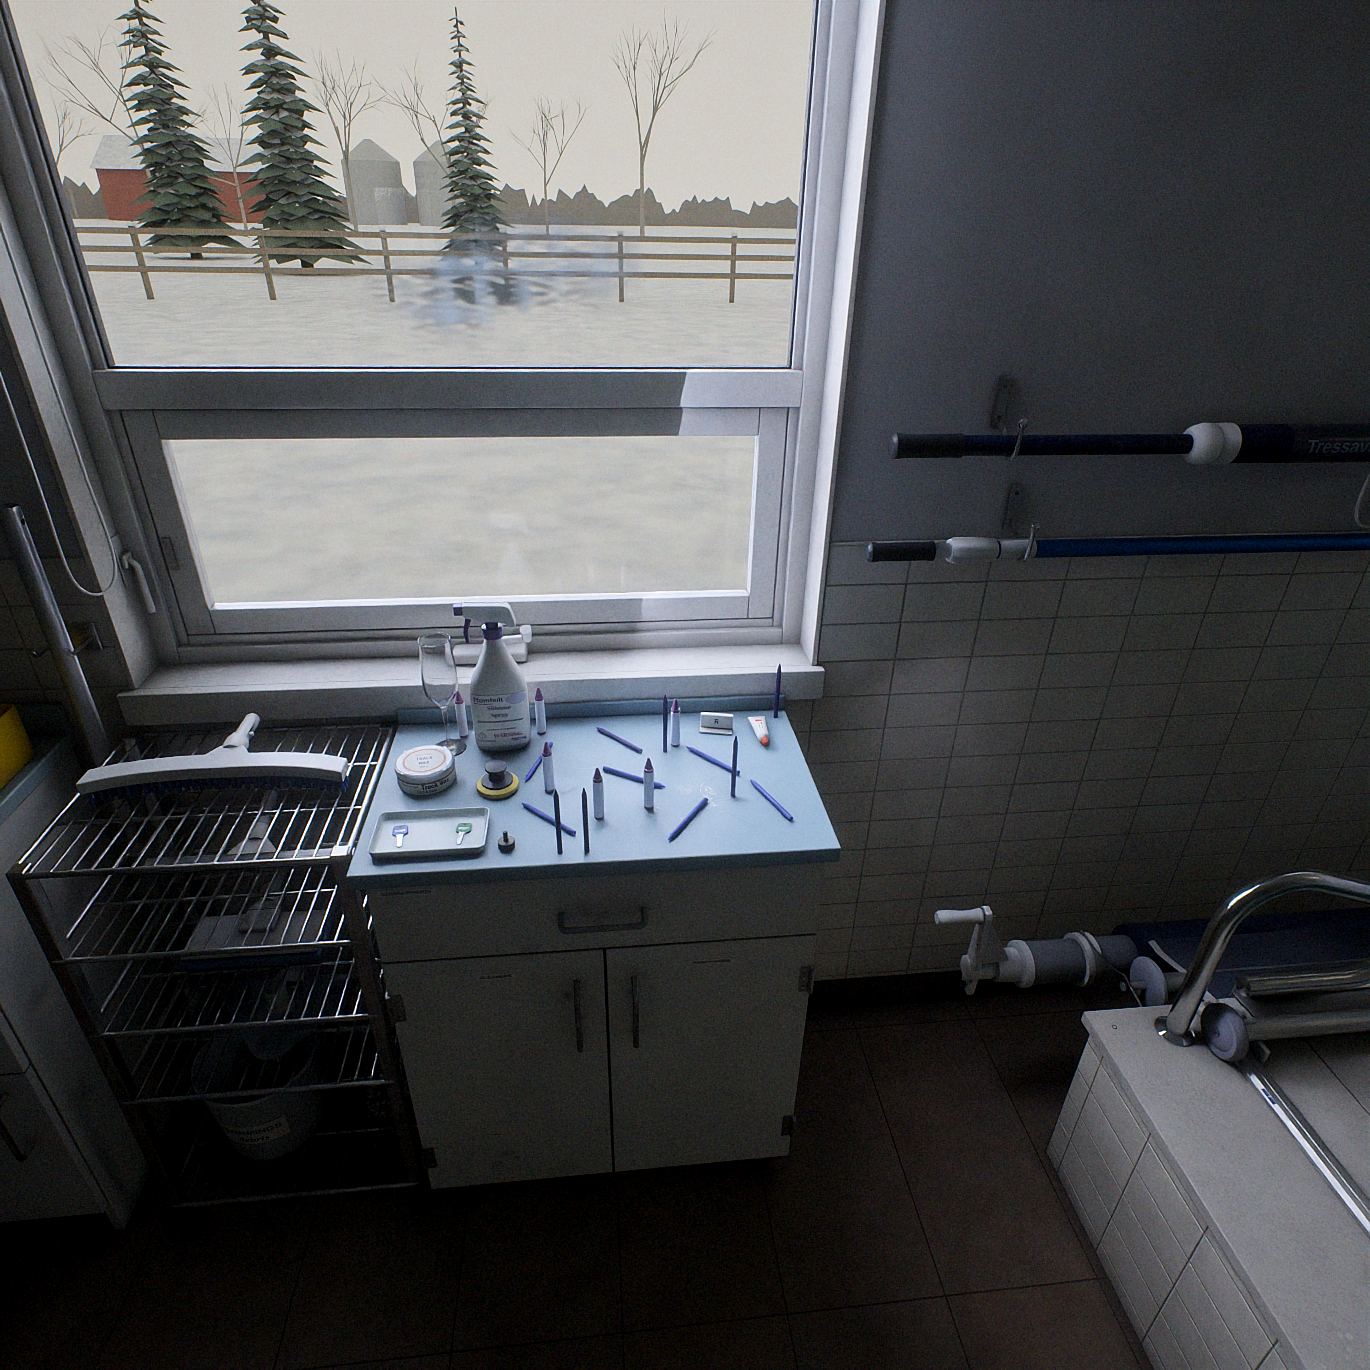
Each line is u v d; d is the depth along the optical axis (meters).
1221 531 1.603
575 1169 1.650
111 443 1.408
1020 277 1.343
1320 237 1.361
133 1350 1.483
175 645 1.593
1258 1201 1.321
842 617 1.602
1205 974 1.495
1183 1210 1.388
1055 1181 1.771
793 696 1.652
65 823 1.326
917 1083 1.965
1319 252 1.372
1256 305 1.403
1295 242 1.361
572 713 1.609
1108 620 1.668
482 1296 1.566
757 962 1.421
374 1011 1.424
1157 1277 1.462
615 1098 1.556
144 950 1.764
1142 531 1.585
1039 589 1.618
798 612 1.696
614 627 1.685
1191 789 1.911
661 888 1.317
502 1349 1.494
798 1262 1.626
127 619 1.500
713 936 1.380
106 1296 1.555
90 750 1.501
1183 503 1.566
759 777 1.454
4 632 1.445
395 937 1.309
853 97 1.266
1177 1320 1.414
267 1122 1.630
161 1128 1.804
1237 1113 1.451
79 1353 1.478
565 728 1.580
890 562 1.557
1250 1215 1.302
